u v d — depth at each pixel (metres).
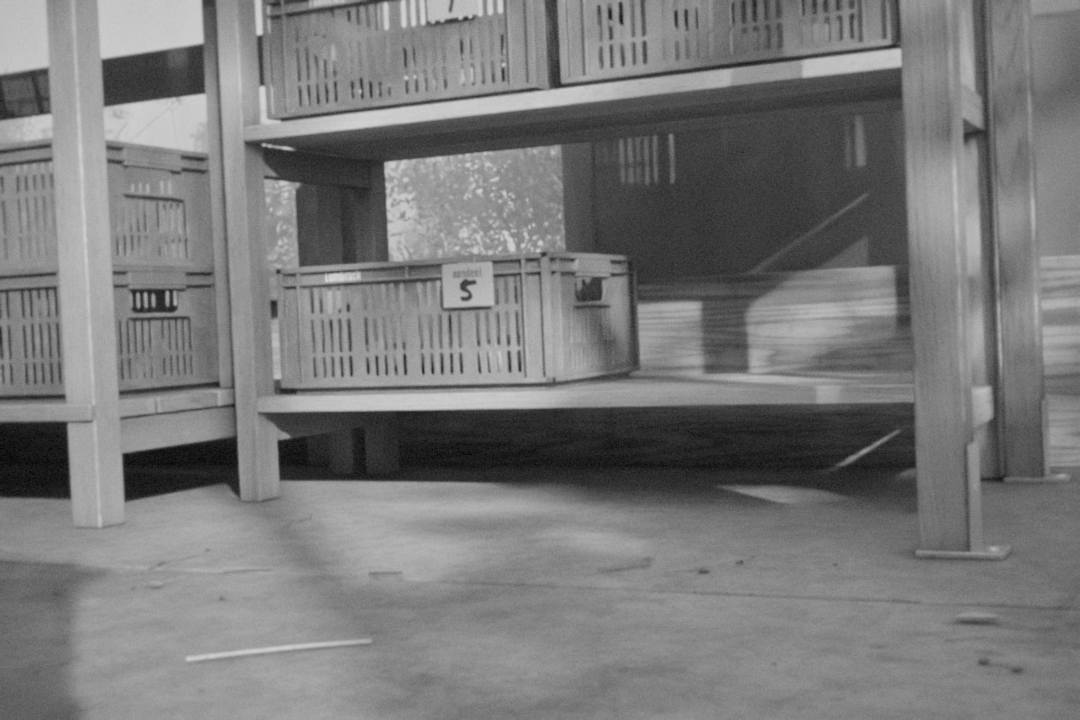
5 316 1.861
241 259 1.932
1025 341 1.781
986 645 0.956
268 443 1.954
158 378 1.934
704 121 1.925
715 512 1.644
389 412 2.237
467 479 2.102
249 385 1.935
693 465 2.142
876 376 1.771
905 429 2.006
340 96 1.894
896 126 2.124
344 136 1.916
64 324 1.748
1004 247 1.787
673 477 2.012
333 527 1.659
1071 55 2.017
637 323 2.038
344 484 2.107
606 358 1.954
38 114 2.514
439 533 1.574
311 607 1.188
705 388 1.663
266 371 1.955
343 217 2.234
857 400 1.586
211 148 2.007
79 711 0.883
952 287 1.275
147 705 0.896
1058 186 2.032
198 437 1.919
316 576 1.347
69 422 1.751
